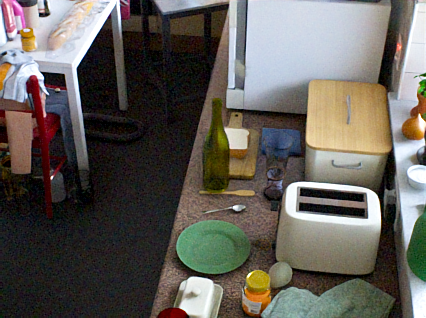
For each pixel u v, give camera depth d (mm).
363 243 1824
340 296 1815
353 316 1767
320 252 1858
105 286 3057
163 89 4026
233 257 1946
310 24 2266
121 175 3640
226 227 2028
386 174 2246
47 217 3378
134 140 3867
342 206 1847
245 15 2280
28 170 3208
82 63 4503
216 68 2739
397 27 2325
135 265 3153
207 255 1955
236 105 2493
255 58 2368
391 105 2186
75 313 2942
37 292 3029
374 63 2322
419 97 2053
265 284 1746
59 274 3109
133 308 2965
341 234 1812
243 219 2078
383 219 2084
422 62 2121
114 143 3851
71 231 3318
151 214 3413
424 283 1624
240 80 2433
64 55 3137
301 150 2339
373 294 1828
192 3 3648
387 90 2427
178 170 3675
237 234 2007
